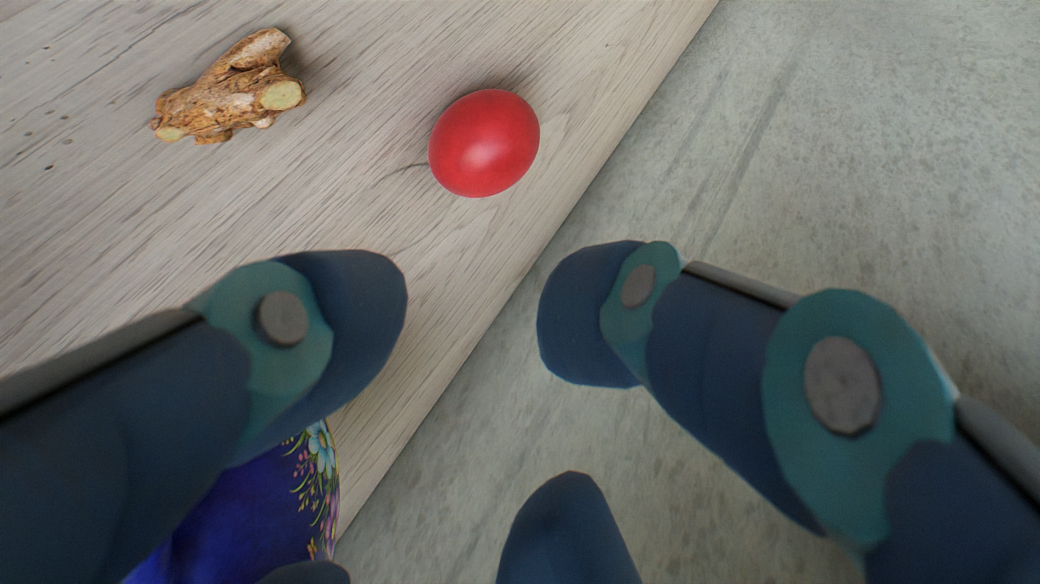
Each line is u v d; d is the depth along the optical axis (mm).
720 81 396
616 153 381
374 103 202
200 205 161
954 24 350
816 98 348
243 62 149
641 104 396
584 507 55
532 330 300
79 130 132
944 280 240
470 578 224
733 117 364
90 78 131
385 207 220
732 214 307
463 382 292
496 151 201
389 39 200
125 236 147
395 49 203
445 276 264
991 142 280
